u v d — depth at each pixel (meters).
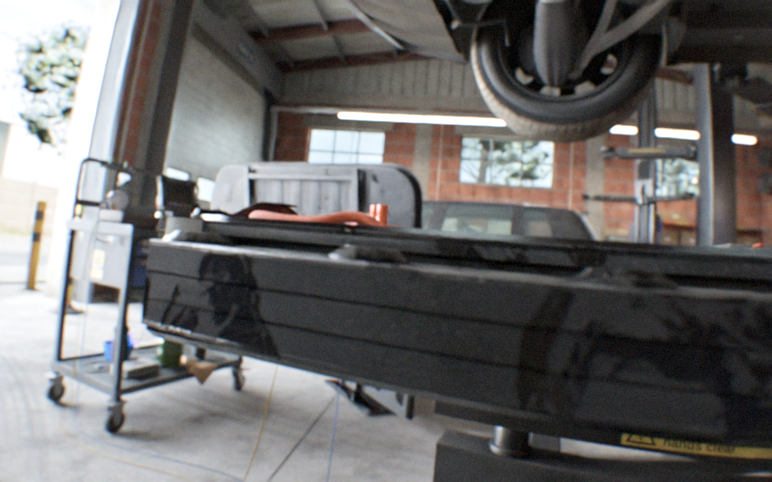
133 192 5.213
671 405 0.205
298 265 0.301
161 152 5.385
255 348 0.305
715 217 3.115
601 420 0.217
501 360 0.241
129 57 4.549
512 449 0.734
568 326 0.231
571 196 8.107
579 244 0.353
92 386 1.691
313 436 1.880
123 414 1.671
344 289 0.285
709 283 0.311
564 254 0.340
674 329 0.211
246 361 2.950
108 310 4.060
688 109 8.135
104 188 4.360
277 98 8.811
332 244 0.421
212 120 6.718
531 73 1.836
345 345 0.279
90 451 1.454
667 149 3.451
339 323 0.283
